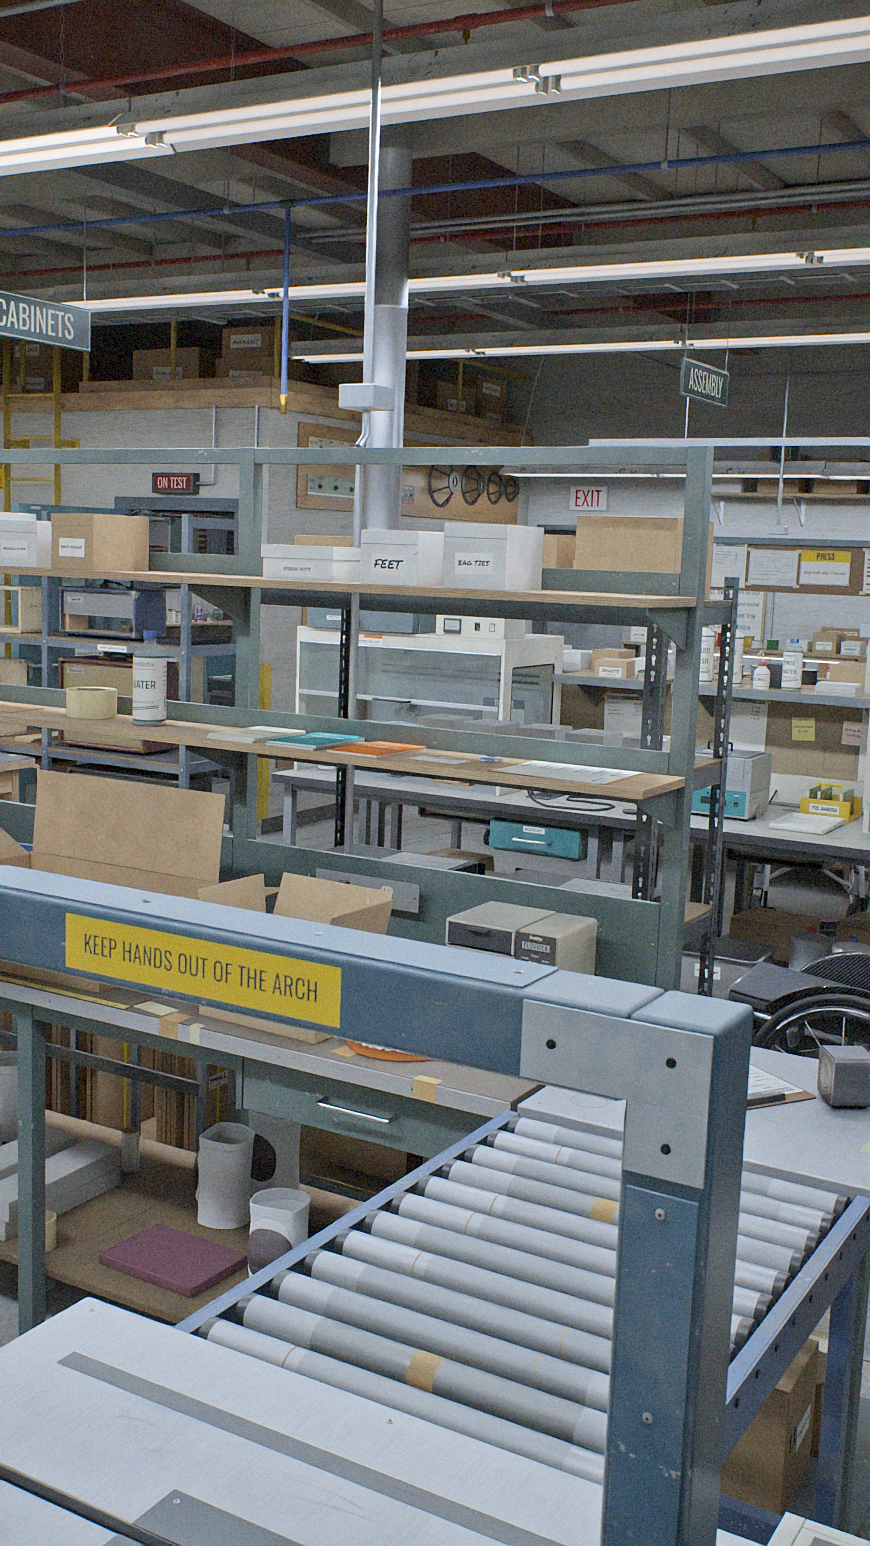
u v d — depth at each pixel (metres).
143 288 6.912
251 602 3.826
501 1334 1.905
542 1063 1.132
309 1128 4.323
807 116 6.642
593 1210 2.255
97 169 5.753
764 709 6.001
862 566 8.933
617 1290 1.124
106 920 1.345
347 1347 1.844
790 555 9.143
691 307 8.988
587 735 3.925
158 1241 3.529
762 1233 2.202
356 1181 4.177
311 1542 1.463
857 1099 2.673
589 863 5.646
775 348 11.284
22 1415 1.657
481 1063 1.162
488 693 6.448
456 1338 1.861
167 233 9.212
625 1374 1.125
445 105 3.746
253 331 9.854
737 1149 1.125
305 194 8.324
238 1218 3.670
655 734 3.545
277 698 9.682
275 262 9.482
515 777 3.215
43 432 10.254
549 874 4.172
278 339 9.339
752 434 11.442
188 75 5.690
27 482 10.378
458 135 6.075
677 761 3.286
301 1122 2.956
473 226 6.551
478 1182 2.350
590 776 3.227
